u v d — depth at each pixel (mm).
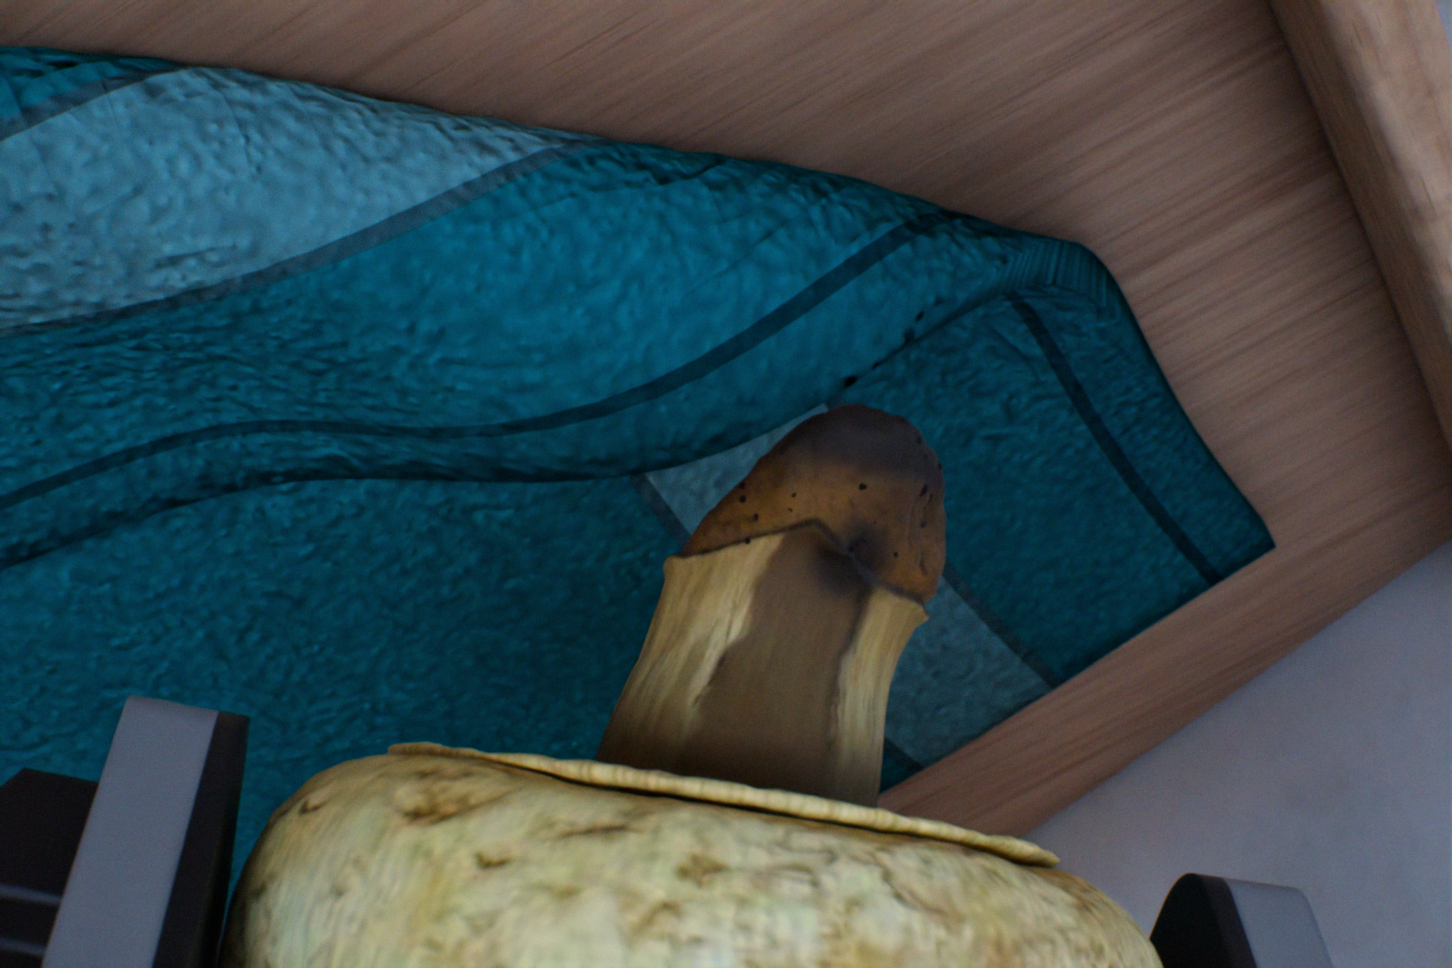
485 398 249
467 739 336
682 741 125
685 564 130
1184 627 375
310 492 286
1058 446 317
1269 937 126
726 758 124
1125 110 280
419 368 245
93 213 221
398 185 232
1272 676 398
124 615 294
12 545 270
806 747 125
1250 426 337
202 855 111
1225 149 290
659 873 106
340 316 238
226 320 238
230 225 227
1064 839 415
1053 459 319
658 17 250
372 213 231
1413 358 335
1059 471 322
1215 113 284
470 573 307
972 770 392
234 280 232
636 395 251
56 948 103
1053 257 269
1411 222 249
